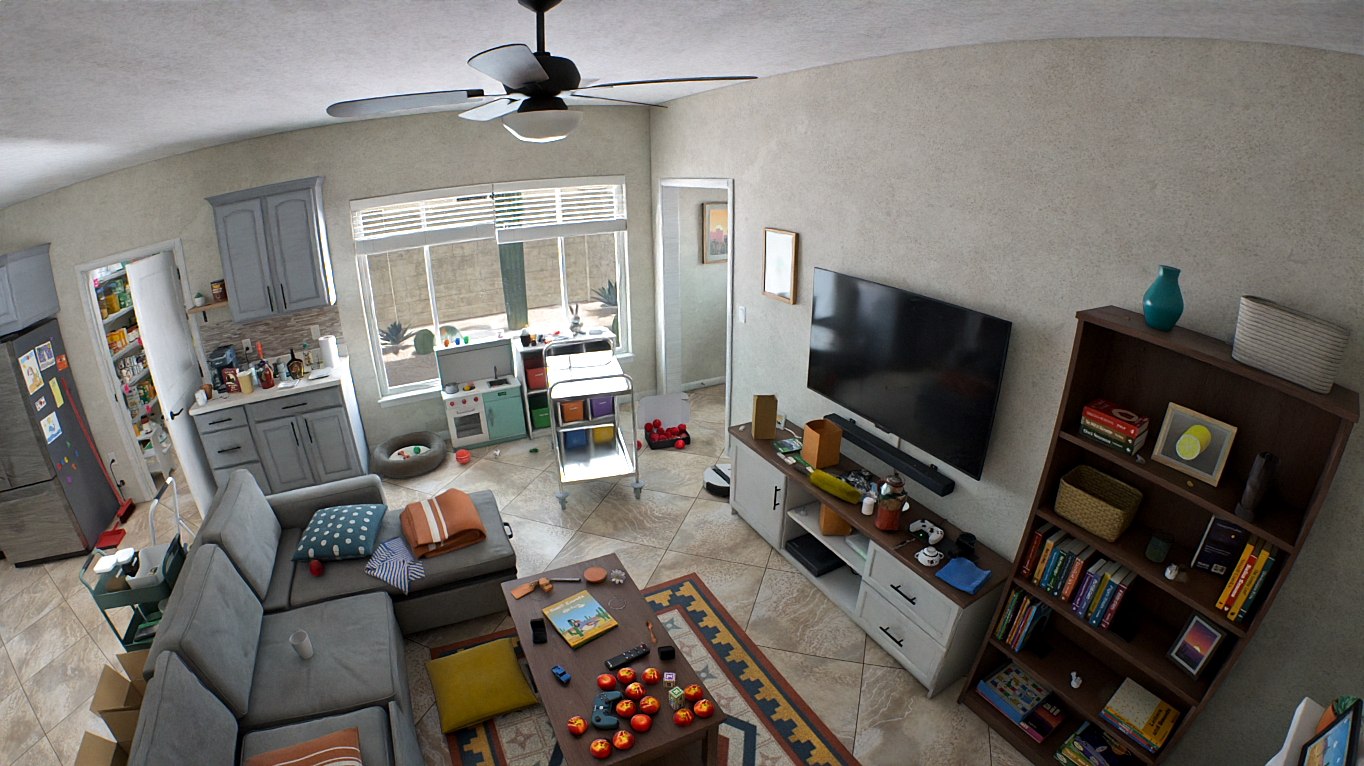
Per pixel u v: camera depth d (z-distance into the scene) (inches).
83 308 112.59
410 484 158.79
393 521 111.19
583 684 74.37
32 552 96.78
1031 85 65.68
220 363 130.99
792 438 128.61
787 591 117.42
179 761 40.63
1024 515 83.01
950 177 84.10
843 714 86.54
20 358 87.96
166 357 115.14
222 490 93.94
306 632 79.32
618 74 116.79
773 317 140.12
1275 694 42.49
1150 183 54.20
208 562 69.74
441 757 77.43
